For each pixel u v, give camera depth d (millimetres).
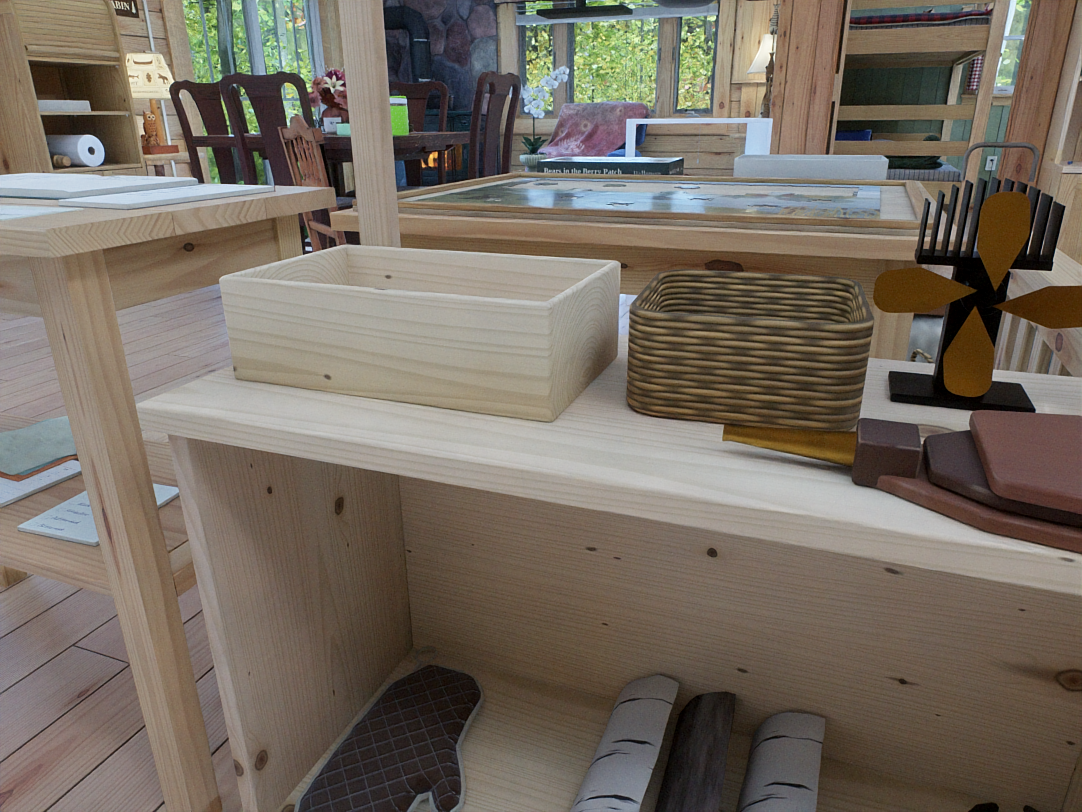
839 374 580
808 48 3836
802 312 748
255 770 836
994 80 4768
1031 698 826
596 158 1616
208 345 3034
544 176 1539
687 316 598
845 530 478
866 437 511
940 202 635
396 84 4325
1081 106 3510
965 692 851
